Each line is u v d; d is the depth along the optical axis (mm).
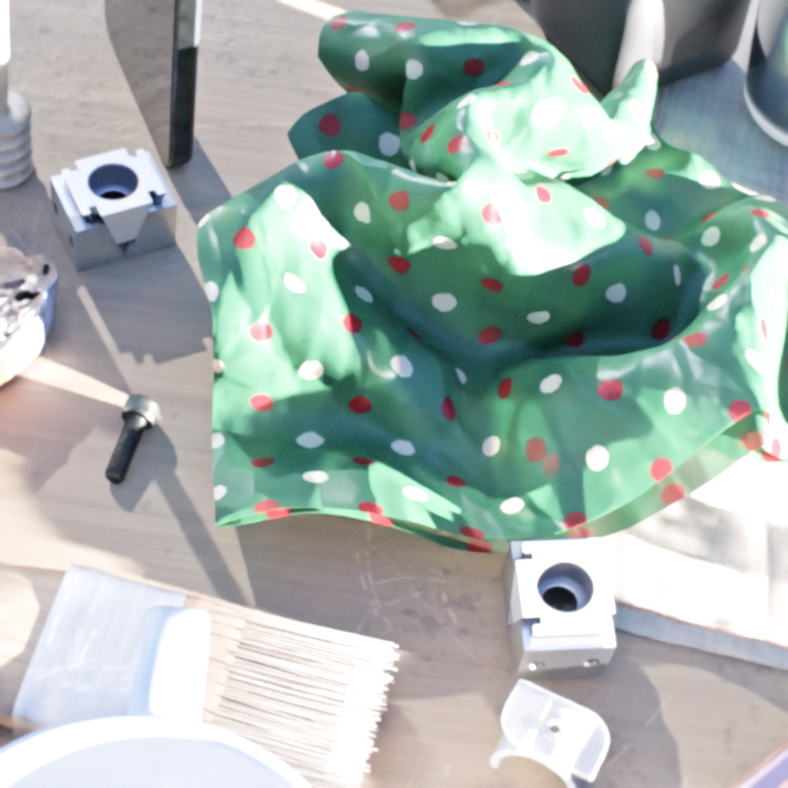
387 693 497
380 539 527
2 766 357
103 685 469
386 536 528
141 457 535
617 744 495
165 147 598
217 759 370
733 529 541
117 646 477
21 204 590
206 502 528
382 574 520
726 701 507
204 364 559
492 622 514
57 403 543
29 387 546
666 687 507
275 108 630
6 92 571
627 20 618
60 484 526
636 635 517
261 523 526
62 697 465
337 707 477
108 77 630
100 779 379
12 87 622
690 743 497
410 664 503
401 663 503
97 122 616
